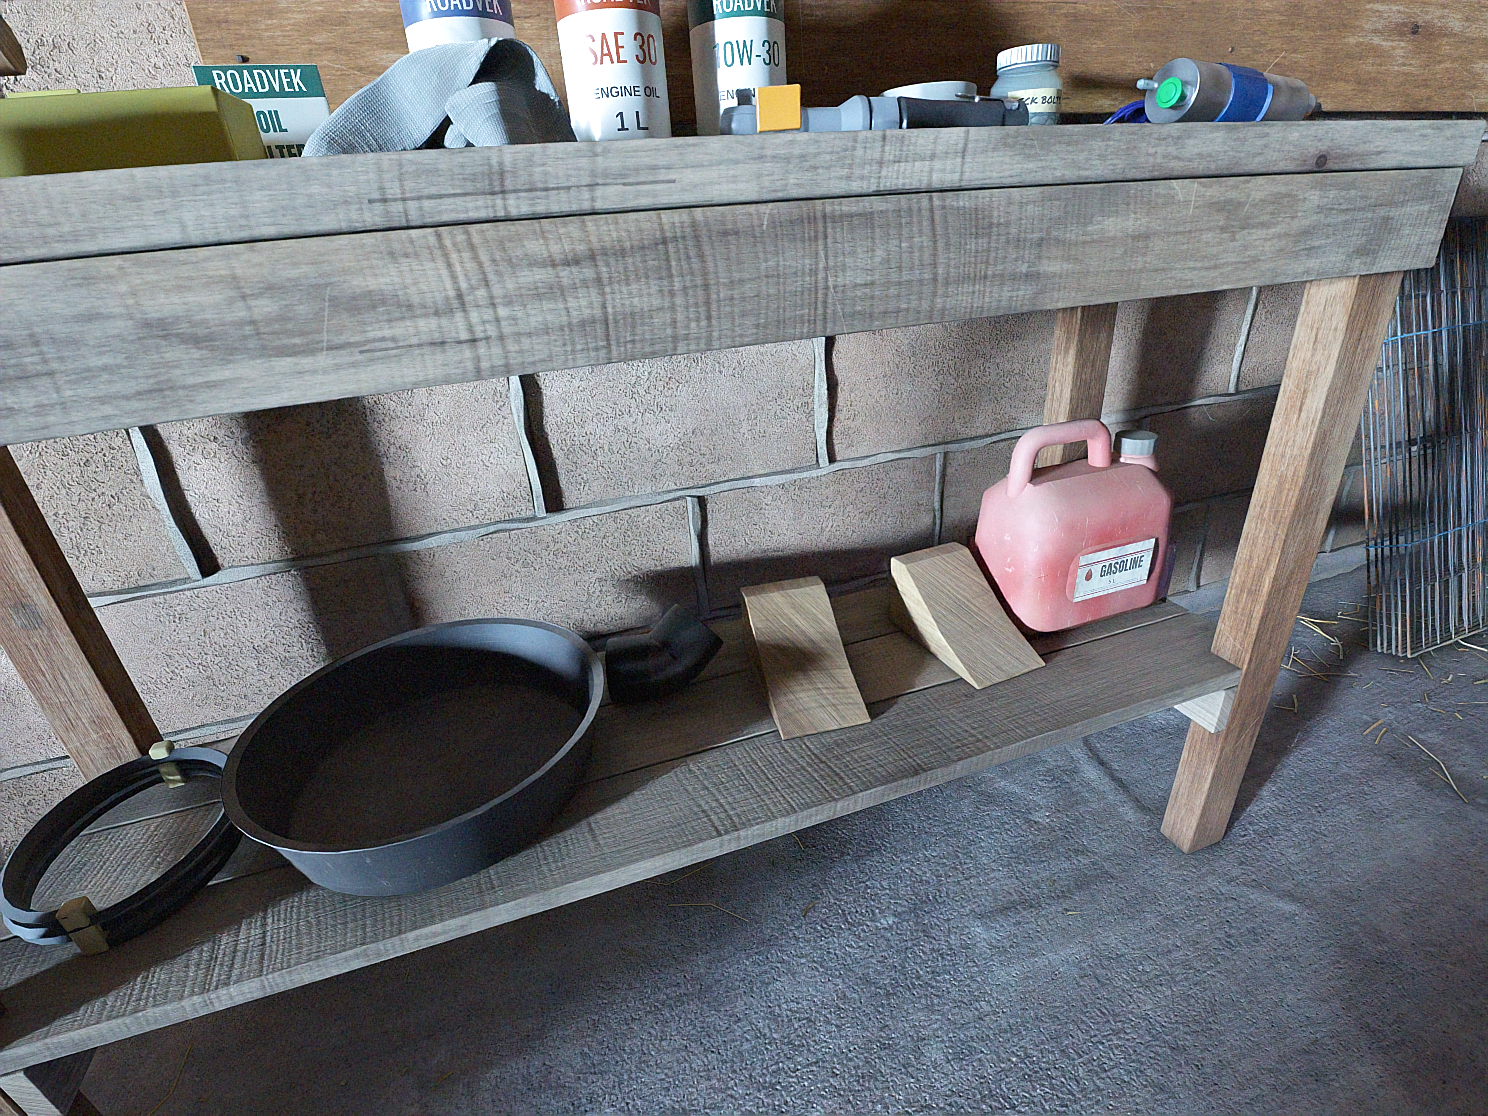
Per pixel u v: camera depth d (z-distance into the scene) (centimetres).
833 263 42.0
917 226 42.8
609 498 93.5
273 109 52.0
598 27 53.5
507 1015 78.0
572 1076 71.7
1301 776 101.1
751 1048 73.0
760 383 93.8
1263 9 89.3
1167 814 92.3
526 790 58.1
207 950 54.4
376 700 79.2
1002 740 70.3
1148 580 87.5
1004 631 83.6
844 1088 68.9
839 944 83.1
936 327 98.7
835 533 107.3
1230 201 49.4
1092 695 75.6
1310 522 70.7
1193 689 76.0
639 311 39.6
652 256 38.6
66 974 53.0
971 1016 74.3
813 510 104.4
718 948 83.8
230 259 32.6
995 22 79.4
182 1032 78.1
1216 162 48.6
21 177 29.6
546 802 61.4
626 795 67.1
